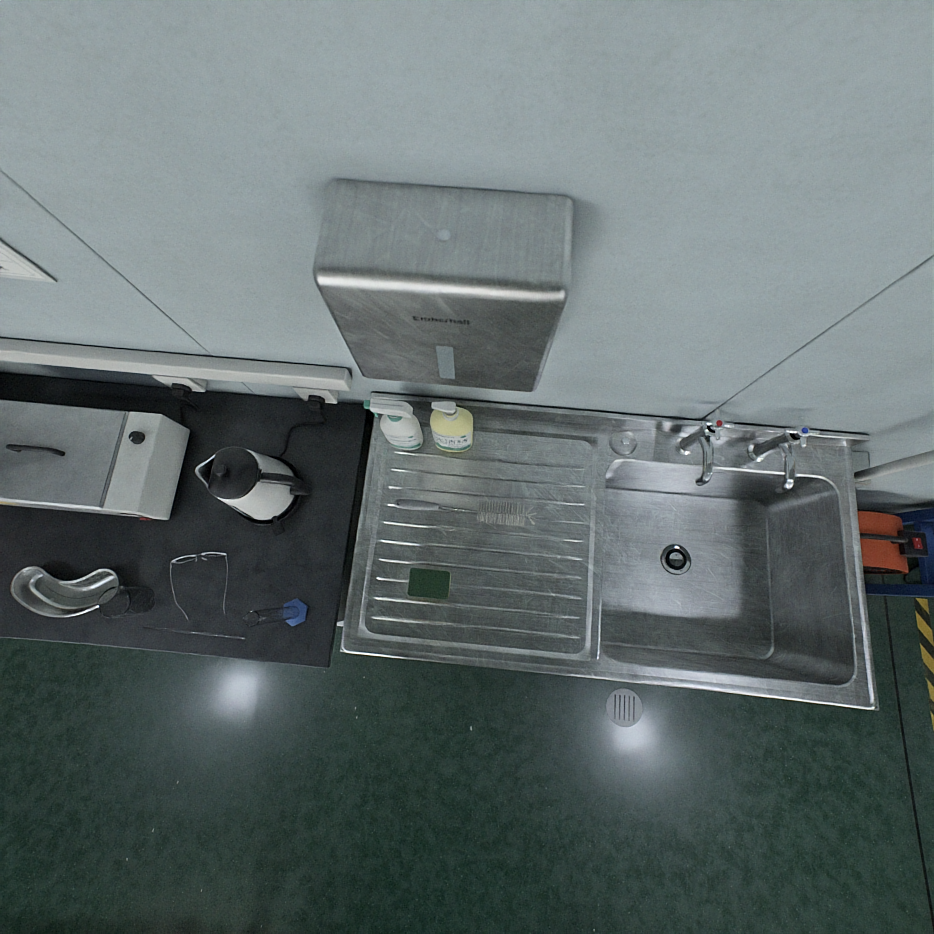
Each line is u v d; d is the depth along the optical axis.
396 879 1.818
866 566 1.672
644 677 1.135
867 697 1.122
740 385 1.019
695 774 1.887
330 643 1.199
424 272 0.554
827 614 1.232
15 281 0.897
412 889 1.810
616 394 1.125
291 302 0.870
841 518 1.220
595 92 0.458
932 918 1.784
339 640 2.017
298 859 1.836
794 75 0.431
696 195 0.560
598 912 1.788
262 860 1.838
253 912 1.802
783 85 0.440
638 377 1.028
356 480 1.299
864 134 0.478
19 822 1.882
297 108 0.503
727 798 1.867
